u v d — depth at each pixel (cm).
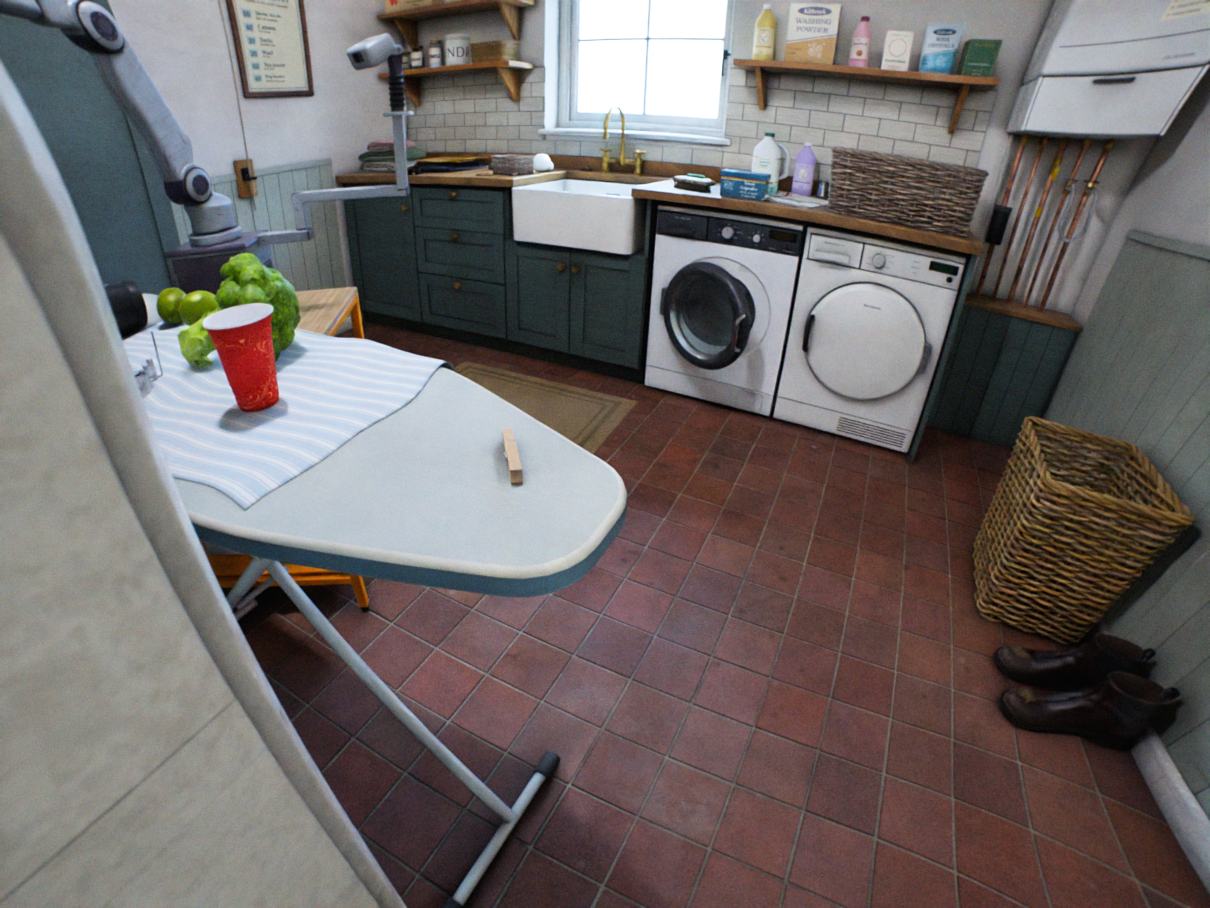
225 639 14.9
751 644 142.5
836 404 227.9
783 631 146.1
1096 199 175.1
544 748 116.9
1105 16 150.0
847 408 226.3
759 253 214.9
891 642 141.2
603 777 111.2
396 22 275.0
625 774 111.9
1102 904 88.2
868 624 147.1
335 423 58.6
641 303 245.7
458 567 41.7
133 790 12.3
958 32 177.3
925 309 193.7
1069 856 93.7
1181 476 120.9
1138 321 155.7
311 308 138.1
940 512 190.4
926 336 197.9
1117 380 160.0
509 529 45.2
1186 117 163.0
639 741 118.8
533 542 43.9
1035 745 112.5
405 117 319.4
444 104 304.7
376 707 123.1
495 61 259.1
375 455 53.7
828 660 137.2
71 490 9.8
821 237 200.4
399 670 132.7
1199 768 97.6
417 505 47.4
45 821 10.8
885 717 121.9
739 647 141.7
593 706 126.6
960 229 176.9
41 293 9.0
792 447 226.8
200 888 14.9
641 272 238.8
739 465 214.7
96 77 142.3
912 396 210.6
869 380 212.0
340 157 288.1
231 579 137.0
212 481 48.8
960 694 125.5
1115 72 154.1
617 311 253.8
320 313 134.5
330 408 61.5
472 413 61.2
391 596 153.7
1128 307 163.5
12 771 10.0
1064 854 94.0
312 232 123.8
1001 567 138.8
